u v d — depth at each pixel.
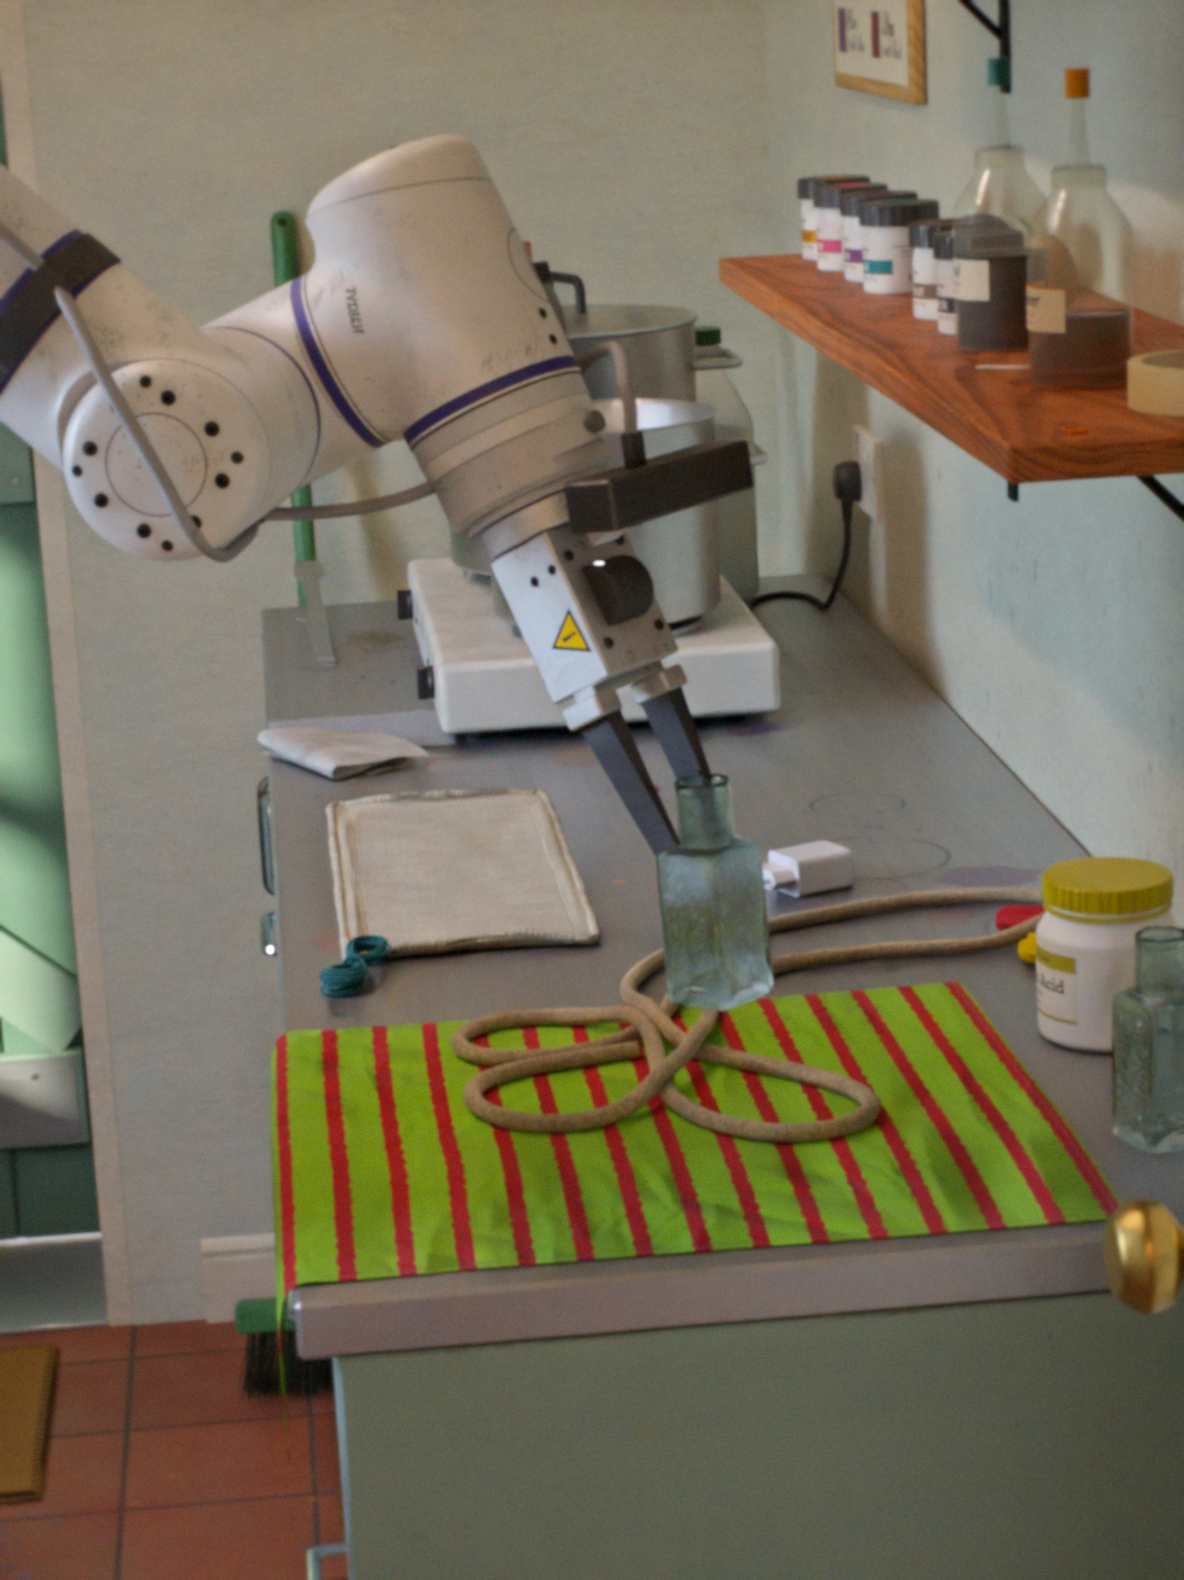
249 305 1.845
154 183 3.777
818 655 3.238
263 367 1.744
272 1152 2.030
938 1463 1.816
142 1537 3.537
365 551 3.896
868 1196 1.865
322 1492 3.619
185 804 3.943
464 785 2.810
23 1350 3.998
